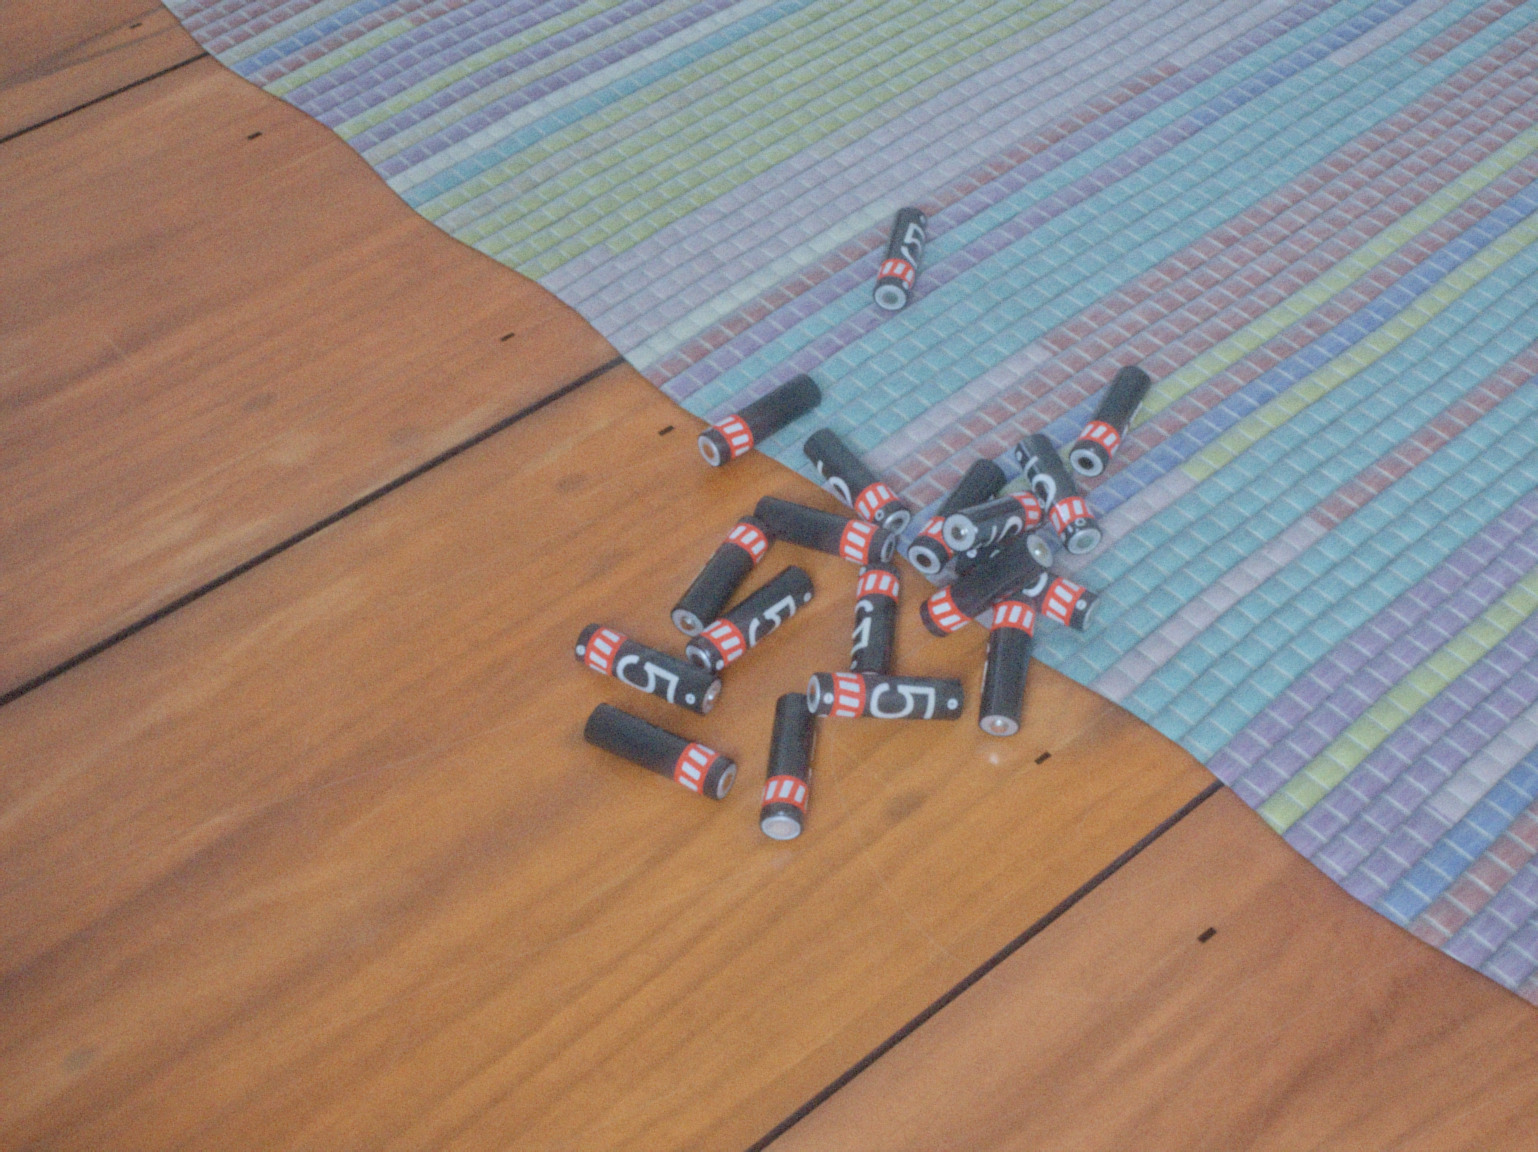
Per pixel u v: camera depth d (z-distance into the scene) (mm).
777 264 852
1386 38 960
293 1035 621
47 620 730
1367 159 899
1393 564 740
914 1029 629
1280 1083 610
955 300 837
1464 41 958
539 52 953
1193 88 934
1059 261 853
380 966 637
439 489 774
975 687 710
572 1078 611
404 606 735
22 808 677
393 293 848
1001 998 629
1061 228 868
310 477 777
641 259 857
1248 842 667
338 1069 613
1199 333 823
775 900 652
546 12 975
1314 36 961
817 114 921
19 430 795
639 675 700
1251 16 972
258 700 707
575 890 655
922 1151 596
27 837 669
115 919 648
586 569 747
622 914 649
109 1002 629
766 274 848
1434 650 713
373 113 927
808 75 941
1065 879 657
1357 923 647
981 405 795
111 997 630
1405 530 751
